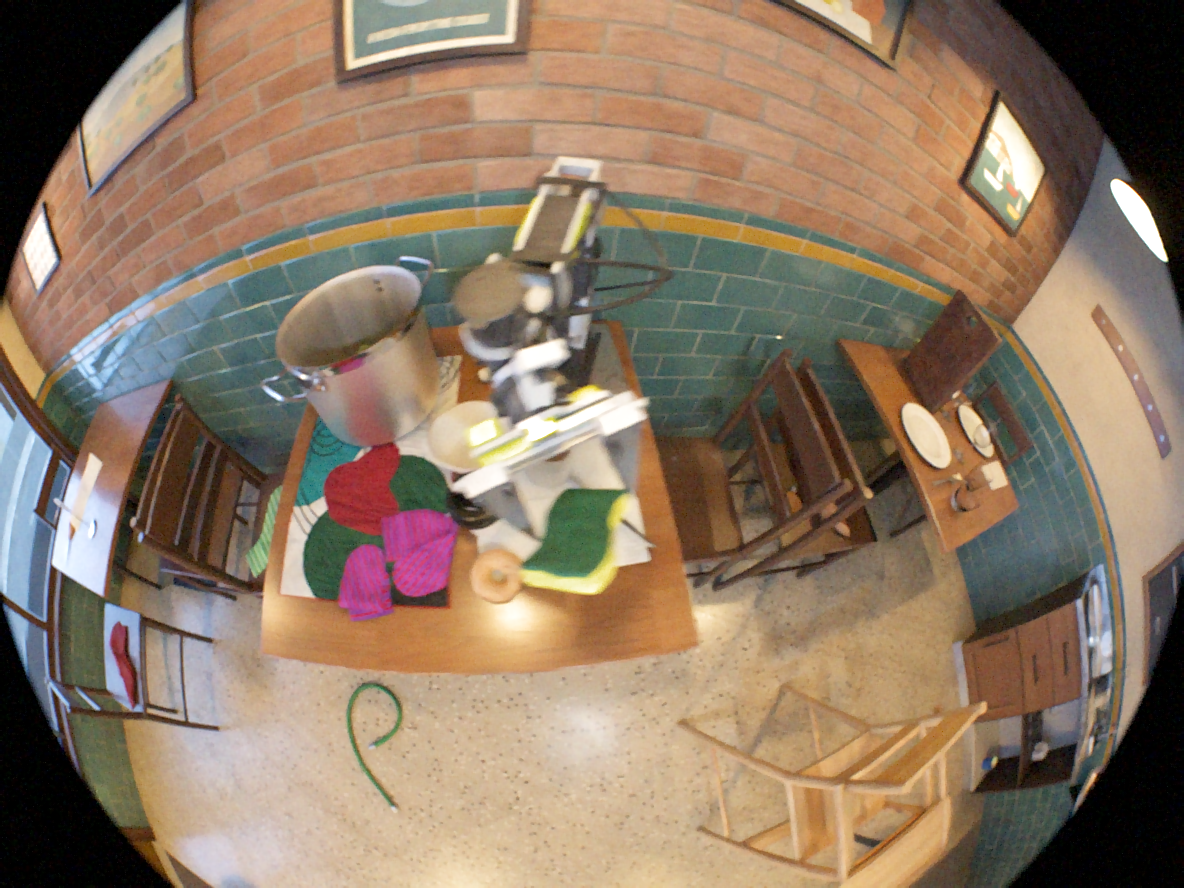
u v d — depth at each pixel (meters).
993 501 0.783
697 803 0.871
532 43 0.362
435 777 0.854
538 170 0.593
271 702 0.847
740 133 0.534
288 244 0.574
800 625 1.265
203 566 0.548
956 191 0.529
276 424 1.068
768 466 0.864
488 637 0.525
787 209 0.690
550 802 0.858
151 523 0.403
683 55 0.393
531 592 0.573
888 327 1.047
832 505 1.013
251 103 0.264
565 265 0.407
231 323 0.677
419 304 0.575
